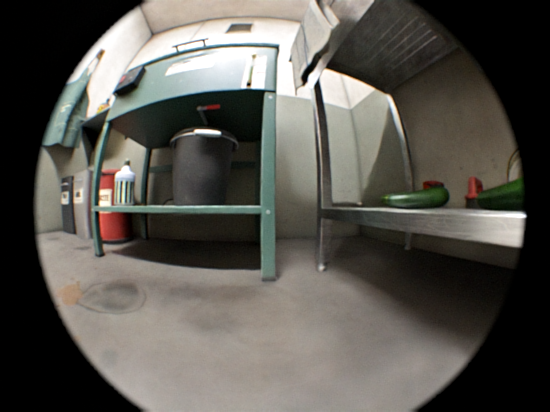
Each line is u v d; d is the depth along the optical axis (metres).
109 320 0.094
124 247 0.494
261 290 0.364
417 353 0.079
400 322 0.166
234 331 0.201
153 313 0.183
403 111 0.569
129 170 0.399
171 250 0.613
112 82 0.526
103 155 0.314
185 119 0.516
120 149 0.733
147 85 0.317
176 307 0.231
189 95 0.368
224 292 0.337
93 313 0.077
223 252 0.681
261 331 0.209
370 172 0.958
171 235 0.850
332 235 1.043
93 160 0.640
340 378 0.093
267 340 0.186
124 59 0.481
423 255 0.452
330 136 1.040
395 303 0.230
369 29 0.229
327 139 0.477
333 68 0.540
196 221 0.884
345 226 1.062
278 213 0.975
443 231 0.111
